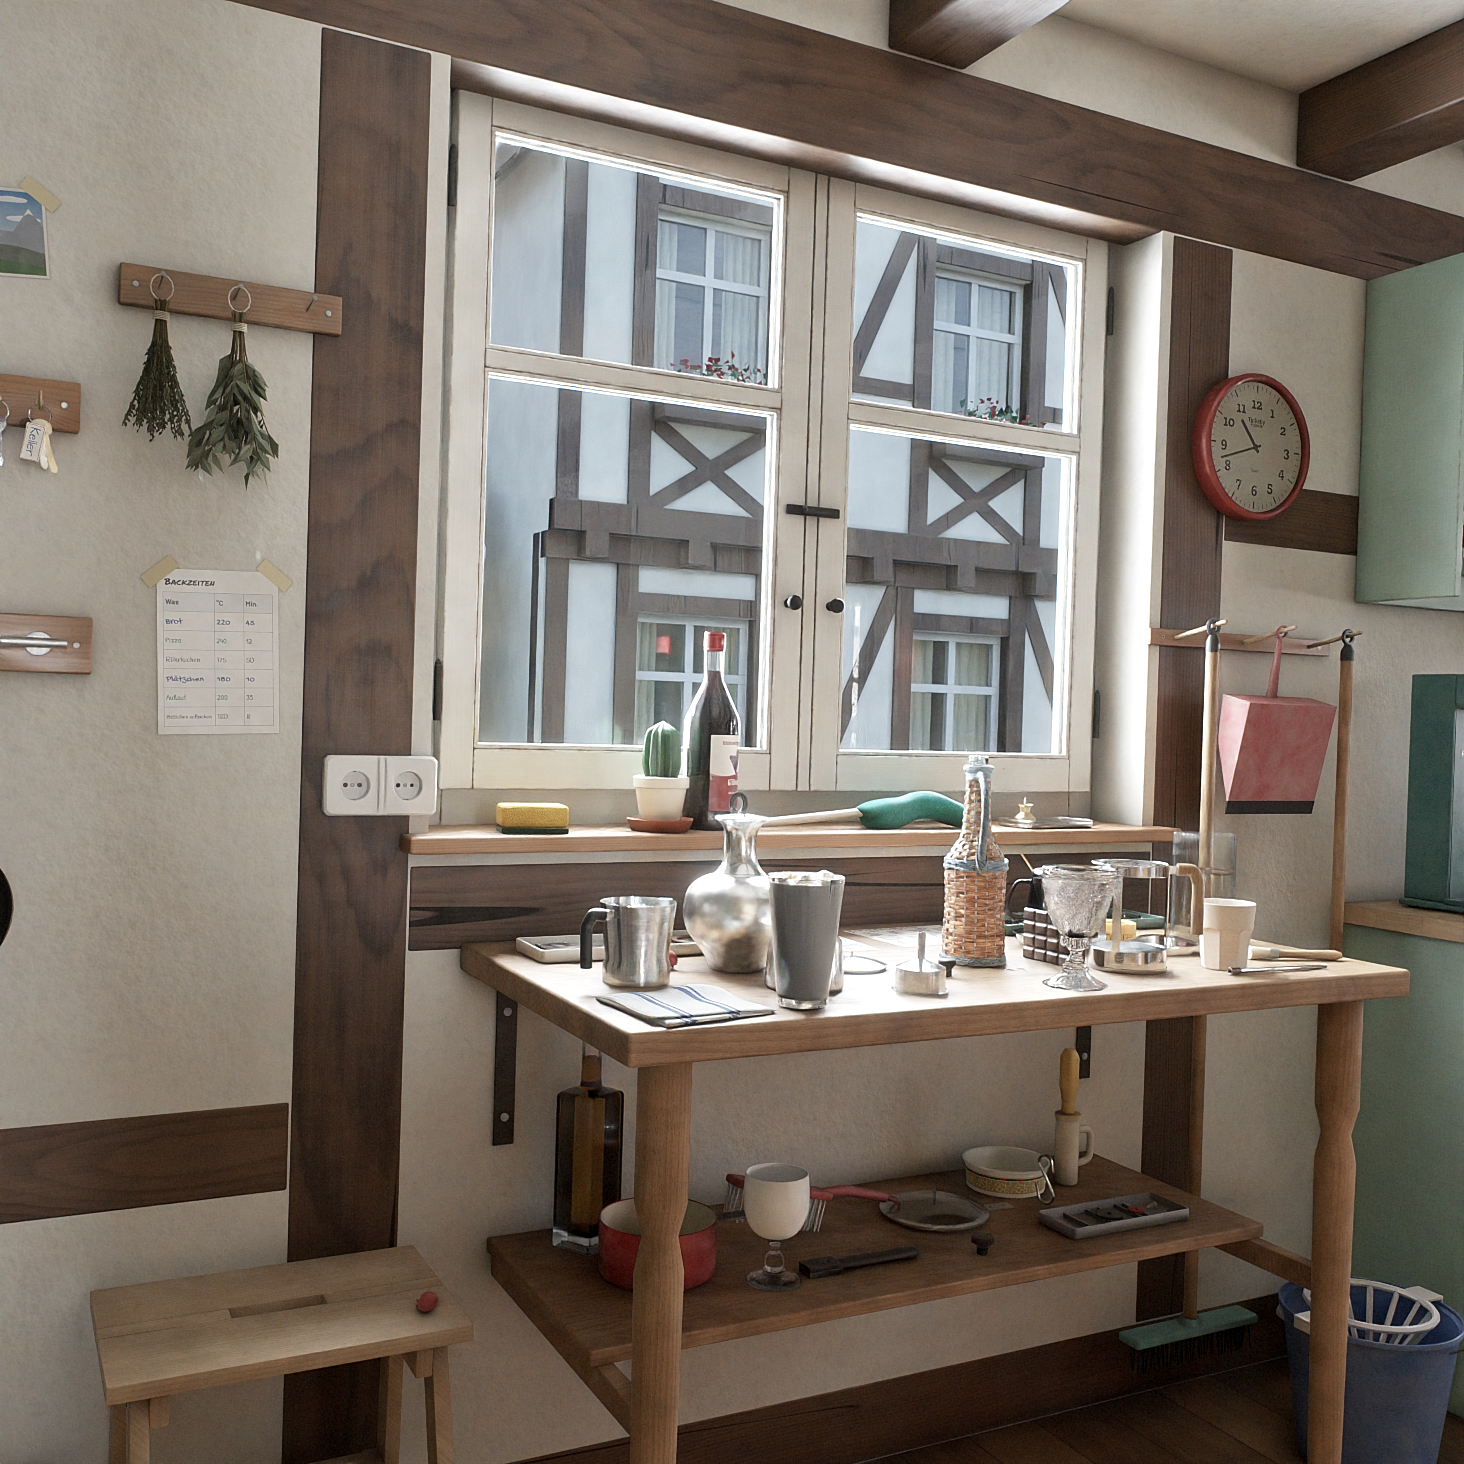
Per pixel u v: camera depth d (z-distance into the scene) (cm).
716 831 217.2
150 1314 170.3
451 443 208.6
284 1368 160.3
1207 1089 268.2
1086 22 247.8
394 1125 197.5
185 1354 160.2
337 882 193.1
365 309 192.9
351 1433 195.8
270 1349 162.1
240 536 186.4
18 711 175.0
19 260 173.7
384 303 194.1
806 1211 189.6
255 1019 188.8
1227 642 265.6
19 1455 177.1
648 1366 154.6
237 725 186.7
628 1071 213.7
